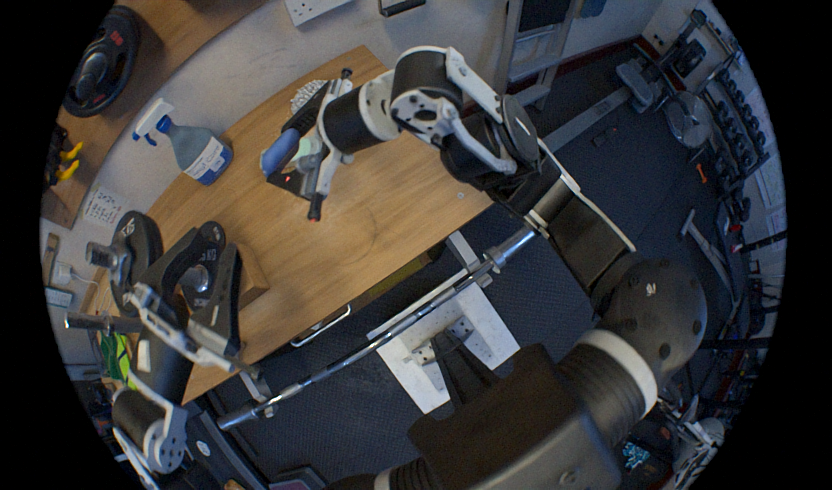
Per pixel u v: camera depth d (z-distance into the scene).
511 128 0.216
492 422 0.158
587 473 0.094
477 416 0.179
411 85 0.185
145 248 0.203
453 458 0.139
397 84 0.196
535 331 1.283
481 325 0.847
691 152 1.485
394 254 0.506
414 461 0.170
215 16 0.315
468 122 0.248
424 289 1.336
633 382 0.126
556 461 0.100
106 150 0.305
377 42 0.696
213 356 0.157
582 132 1.224
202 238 0.218
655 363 0.126
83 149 0.229
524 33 1.001
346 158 0.269
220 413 1.121
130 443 0.061
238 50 0.445
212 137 0.459
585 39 1.310
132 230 0.211
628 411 0.119
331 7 0.465
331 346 1.278
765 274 0.964
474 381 0.314
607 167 1.474
